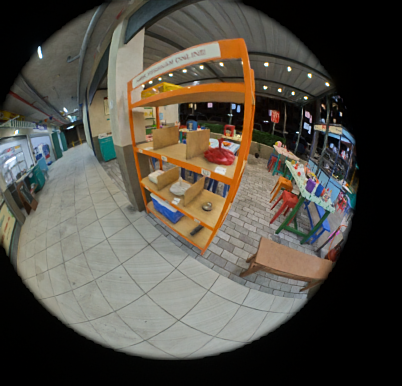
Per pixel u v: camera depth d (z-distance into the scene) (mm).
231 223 1182
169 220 1128
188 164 563
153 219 1324
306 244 423
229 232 1070
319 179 819
